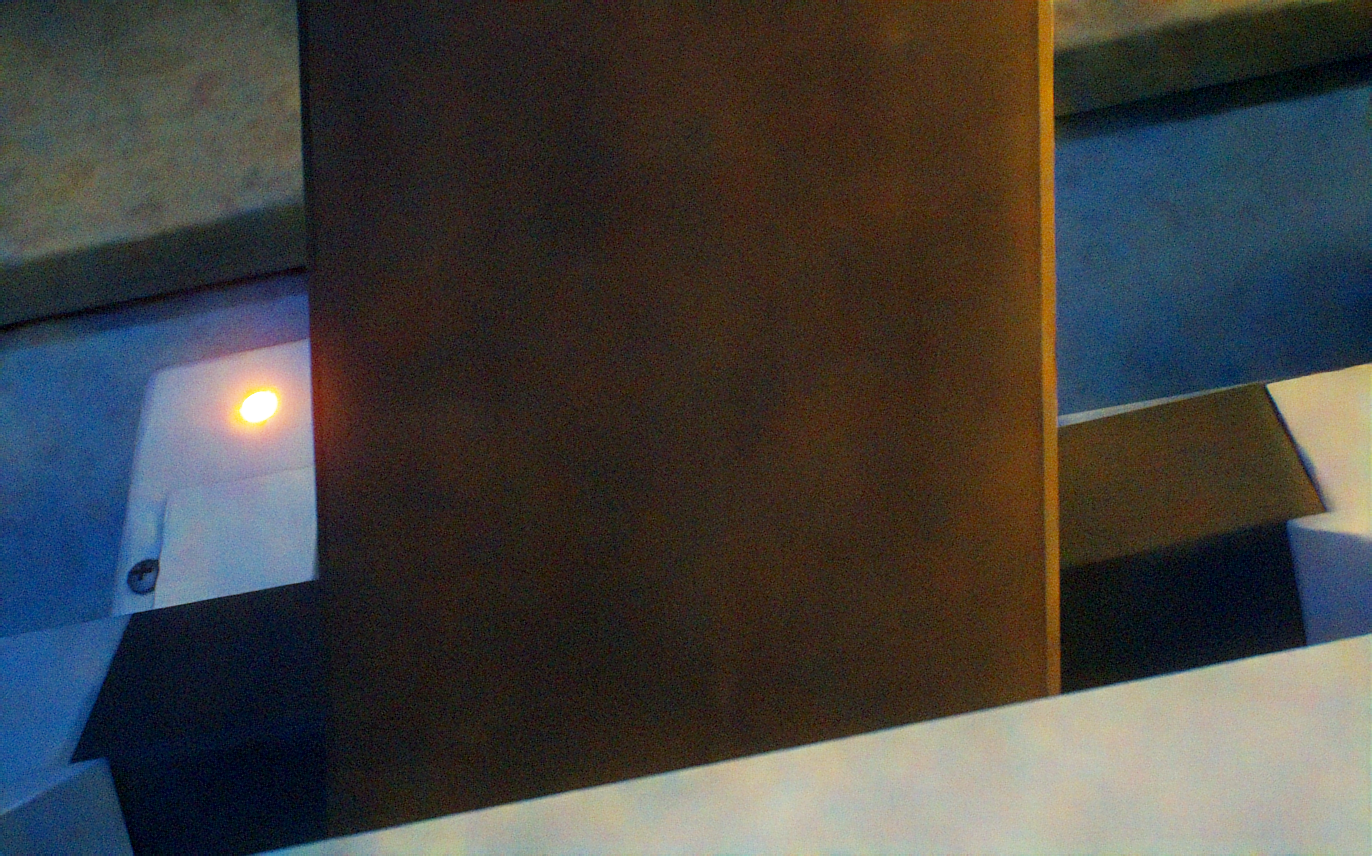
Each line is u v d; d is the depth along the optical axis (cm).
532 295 9.9
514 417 9.9
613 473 10.0
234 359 58.1
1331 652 7.9
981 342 9.9
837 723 10.0
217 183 62.1
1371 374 12.4
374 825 10.1
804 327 9.9
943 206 9.8
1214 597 11.4
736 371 9.9
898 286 9.9
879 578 10.0
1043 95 9.9
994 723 7.9
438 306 9.9
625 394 9.9
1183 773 7.3
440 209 9.9
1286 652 8.0
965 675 10.0
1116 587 11.4
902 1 9.8
